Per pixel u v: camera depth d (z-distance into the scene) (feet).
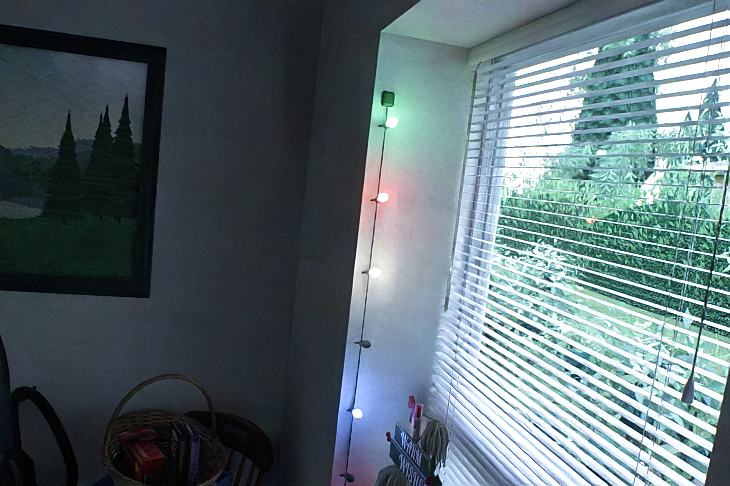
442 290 4.824
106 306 6.734
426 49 4.491
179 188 6.774
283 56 6.882
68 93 6.178
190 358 7.091
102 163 6.402
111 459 5.698
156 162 6.457
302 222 7.201
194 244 6.912
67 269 6.502
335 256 5.275
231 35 6.686
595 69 3.134
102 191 6.455
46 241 6.388
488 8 3.531
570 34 3.629
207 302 7.052
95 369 6.799
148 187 6.508
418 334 4.821
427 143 4.603
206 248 6.957
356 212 4.662
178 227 6.833
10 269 6.337
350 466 4.825
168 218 6.788
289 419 7.050
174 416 6.362
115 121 6.359
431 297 4.805
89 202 6.438
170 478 5.240
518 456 3.504
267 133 6.961
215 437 5.939
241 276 7.121
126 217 6.575
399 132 4.527
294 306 7.310
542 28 3.539
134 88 6.350
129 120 6.397
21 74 6.019
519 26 3.829
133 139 6.444
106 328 6.769
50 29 6.159
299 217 7.214
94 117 6.293
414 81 4.501
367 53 4.711
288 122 7.010
